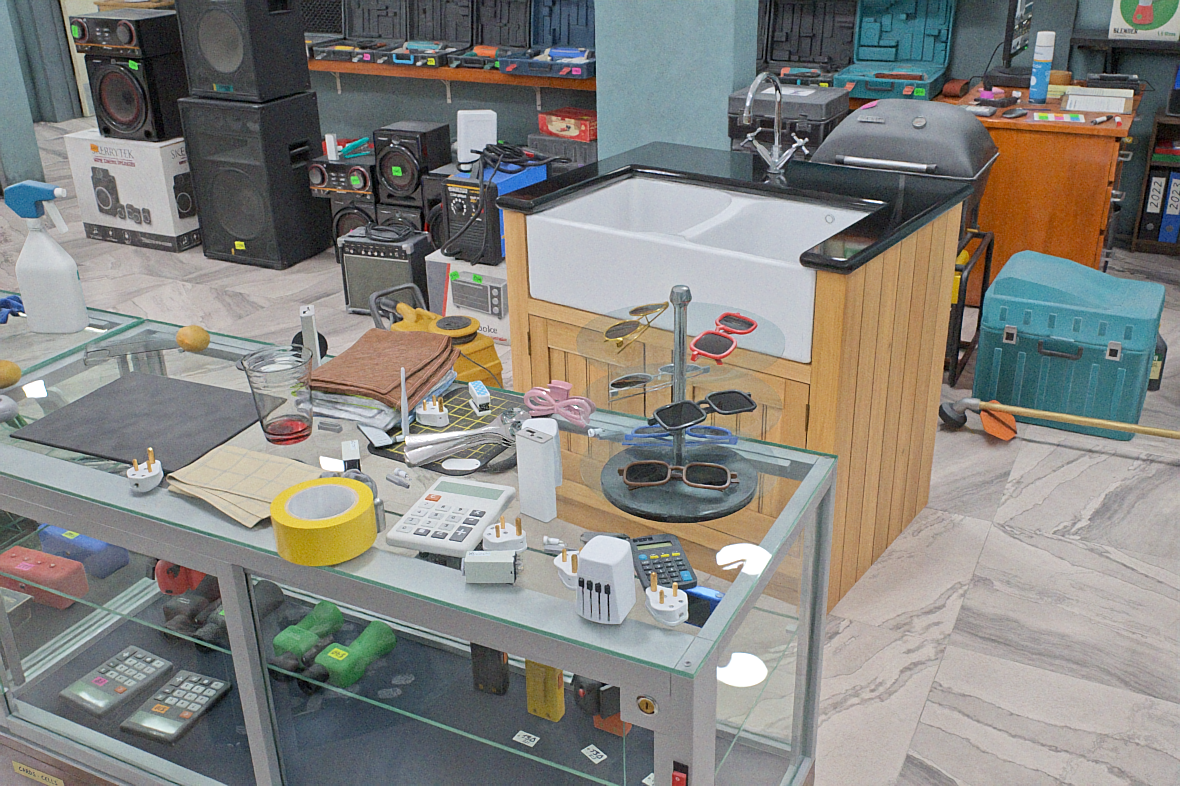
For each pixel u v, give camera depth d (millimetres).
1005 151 4348
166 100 5349
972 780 2298
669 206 3128
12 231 5893
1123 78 4771
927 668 2614
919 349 2904
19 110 6471
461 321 3547
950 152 3750
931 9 5360
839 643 2702
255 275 5189
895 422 2880
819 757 2365
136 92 5259
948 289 2973
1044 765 2331
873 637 2720
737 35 4319
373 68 6458
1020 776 2305
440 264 4364
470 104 6734
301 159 5281
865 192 2847
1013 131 4308
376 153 4926
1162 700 2500
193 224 5550
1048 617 2776
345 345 4420
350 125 7181
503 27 6400
